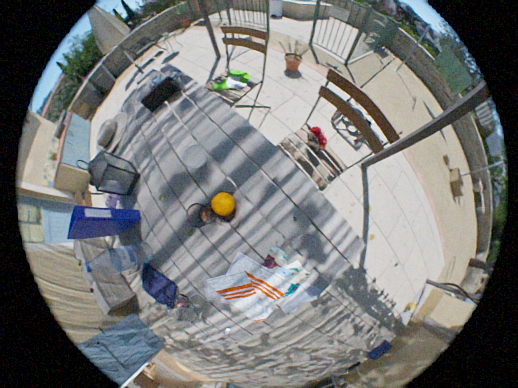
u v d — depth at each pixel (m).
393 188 1.142
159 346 0.745
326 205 0.441
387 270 0.997
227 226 0.445
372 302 0.938
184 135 0.507
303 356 0.842
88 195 0.533
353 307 0.956
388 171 1.173
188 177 0.477
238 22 1.848
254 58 1.497
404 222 1.069
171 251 0.437
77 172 1.052
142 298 1.041
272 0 1.350
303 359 0.825
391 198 1.126
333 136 1.258
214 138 0.496
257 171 0.469
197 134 0.503
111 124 0.480
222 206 0.385
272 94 1.363
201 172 0.477
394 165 1.178
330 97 0.534
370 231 1.094
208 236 0.442
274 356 0.871
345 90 0.453
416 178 1.135
